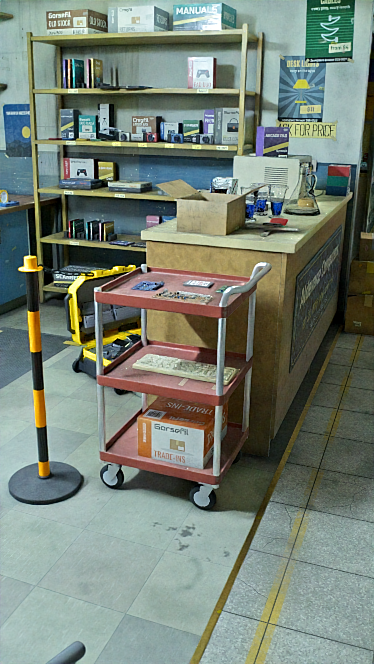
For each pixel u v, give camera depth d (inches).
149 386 84.81
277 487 95.20
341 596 73.13
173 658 64.11
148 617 69.53
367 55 149.97
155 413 91.25
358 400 125.44
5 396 123.89
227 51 161.16
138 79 171.64
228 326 99.02
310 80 156.26
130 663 63.36
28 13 176.81
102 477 93.73
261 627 68.41
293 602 72.14
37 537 82.52
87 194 169.75
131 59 170.59
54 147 186.88
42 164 190.03
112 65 172.97
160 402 94.80
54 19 160.02
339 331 166.17
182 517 87.56
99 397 88.37
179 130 167.92
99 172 180.19
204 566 77.90
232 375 88.68
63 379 132.54
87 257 194.36
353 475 98.73
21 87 184.67
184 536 83.53
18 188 195.54
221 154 170.02
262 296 95.54
